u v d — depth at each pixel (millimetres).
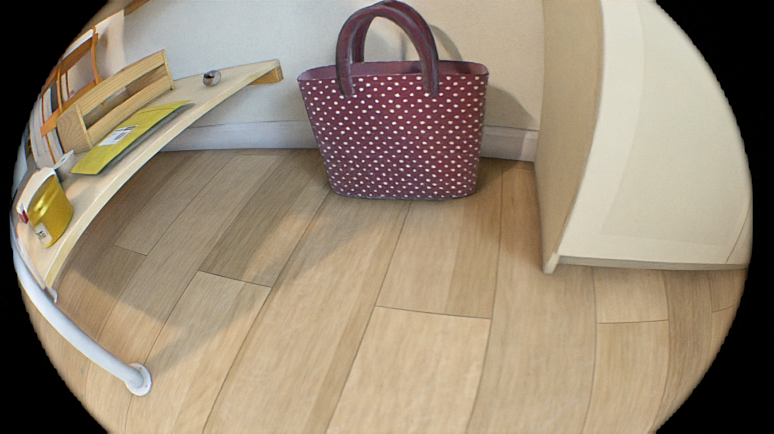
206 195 901
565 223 490
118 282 668
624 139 345
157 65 694
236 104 972
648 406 316
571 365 448
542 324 521
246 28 756
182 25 750
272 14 714
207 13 716
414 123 649
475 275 621
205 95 660
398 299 599
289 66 840
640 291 525
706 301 439
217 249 733
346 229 745
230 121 1029
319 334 556
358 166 748
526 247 657
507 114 812
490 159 898
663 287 515
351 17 483
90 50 802
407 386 469
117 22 698
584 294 551
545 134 701
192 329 568
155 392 444
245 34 772
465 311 565
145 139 526
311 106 661
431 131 658
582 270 593
